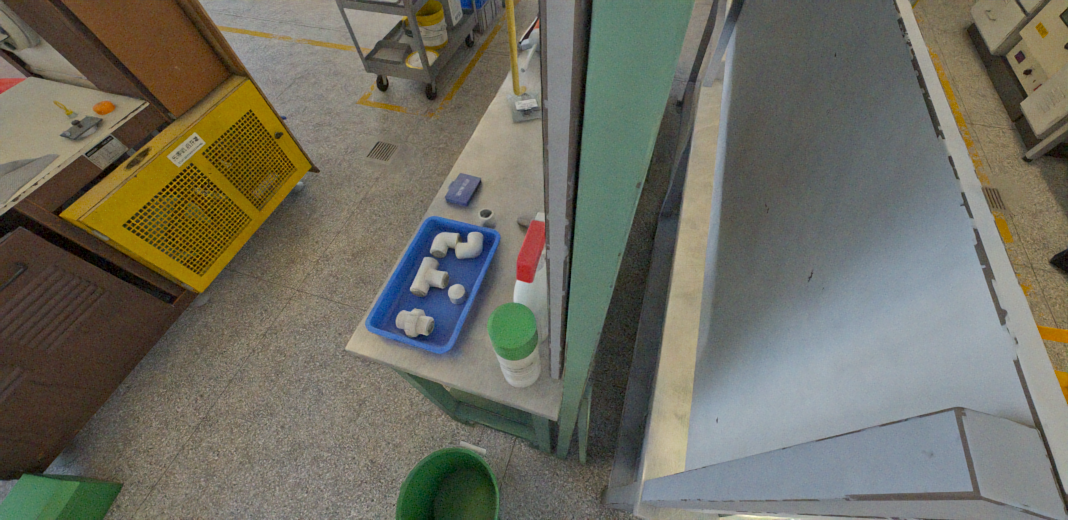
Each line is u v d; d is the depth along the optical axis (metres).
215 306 1.654
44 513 1.119
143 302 1.395
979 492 0.123
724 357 0.457
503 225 0.829
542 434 0.965
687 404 0.659
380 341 0.696
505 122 1.012
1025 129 2.029
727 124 0.770
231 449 1.347
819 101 0.371
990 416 0.134
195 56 1.370
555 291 0.282
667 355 0.706
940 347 0.177
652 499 0.524
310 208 1.936
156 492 1.284
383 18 2.950
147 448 1.358
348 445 1.342
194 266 1.599
